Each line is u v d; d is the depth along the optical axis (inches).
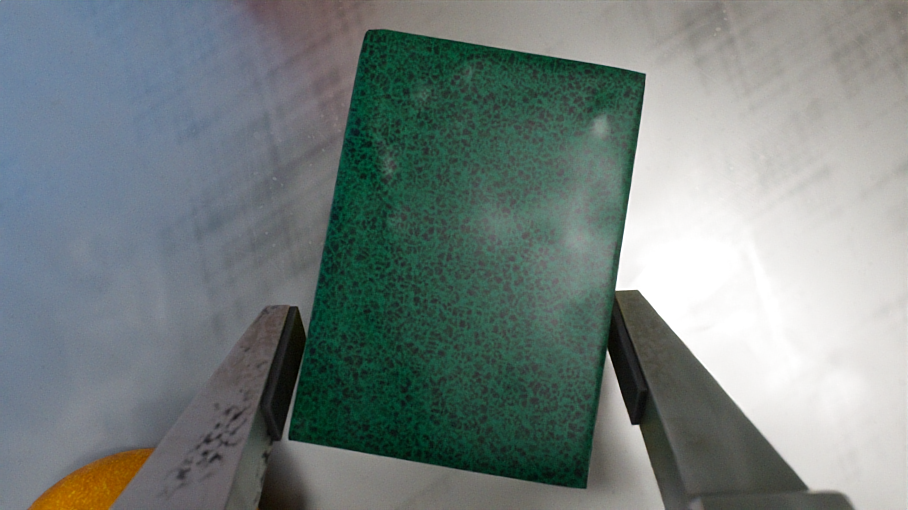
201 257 6.76
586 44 6.89
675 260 6.62
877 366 6.46
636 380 4.98
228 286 6.72
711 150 6.74
